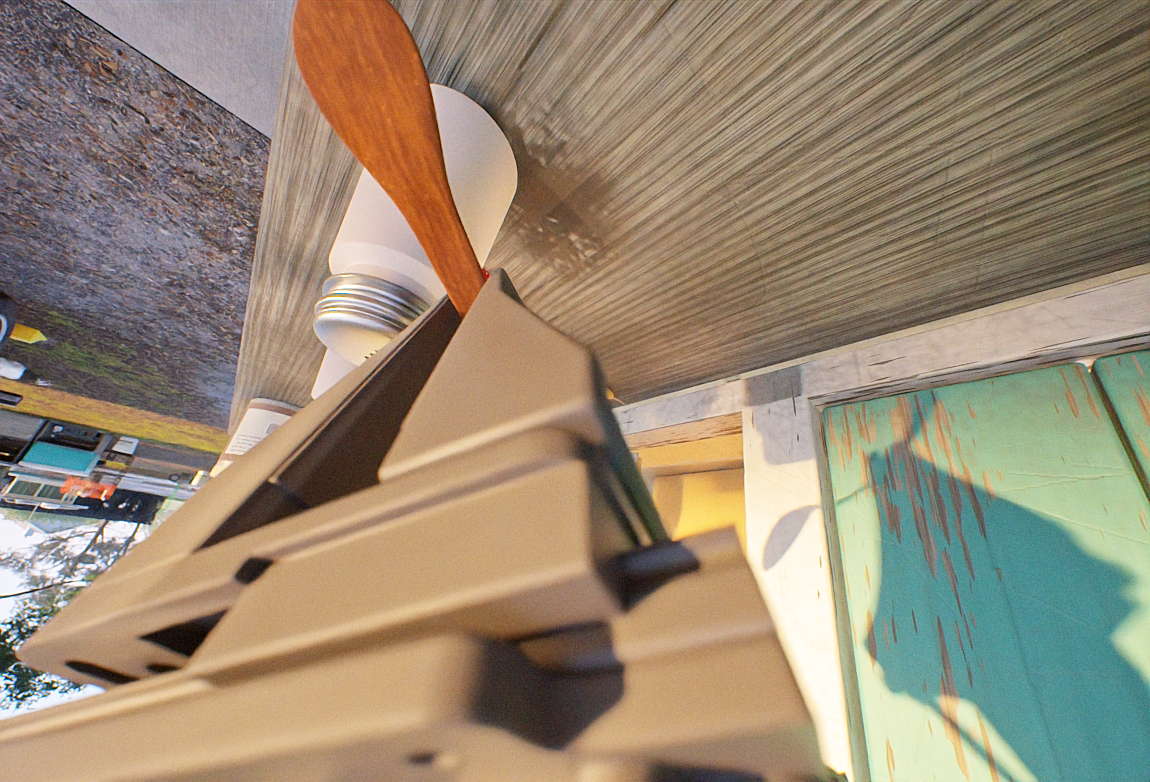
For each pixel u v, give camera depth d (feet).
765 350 0.897
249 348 1.262
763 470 0.891
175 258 5.611
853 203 0.543
